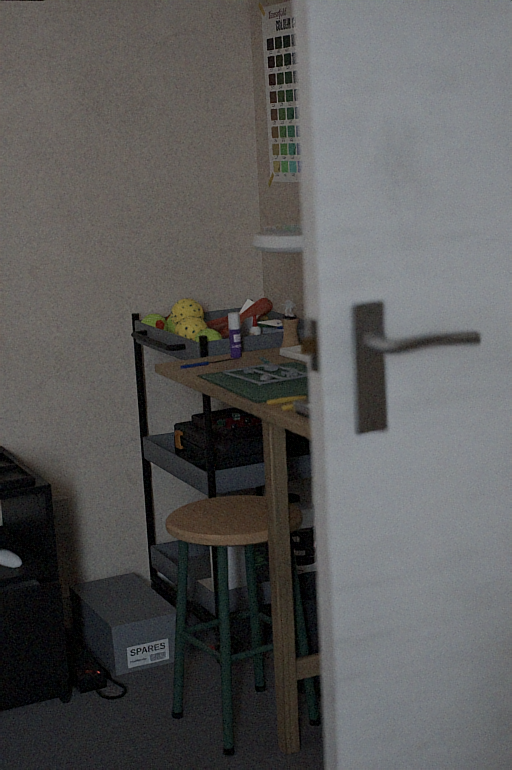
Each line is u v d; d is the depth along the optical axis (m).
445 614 1.606
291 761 2.621
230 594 3.049
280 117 3.239
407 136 1.473
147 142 3.256
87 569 3.376
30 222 3.163
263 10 3.243
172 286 3.348
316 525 1.542
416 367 1.529
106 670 3.076
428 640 1.602
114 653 3.052
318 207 1.440
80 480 3.327
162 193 3.295
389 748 1.603
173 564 3.244
